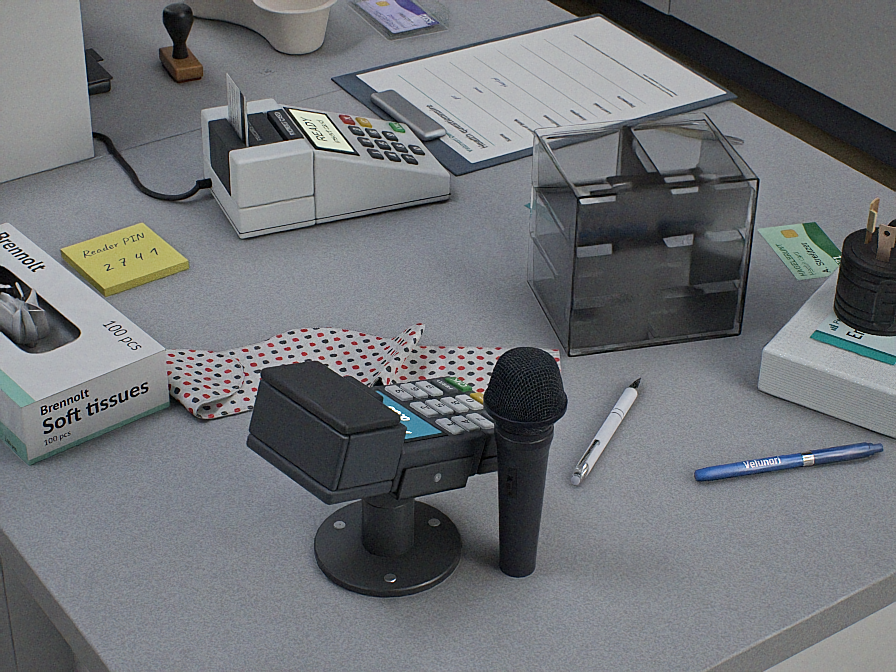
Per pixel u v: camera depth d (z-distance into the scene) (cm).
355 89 176.7
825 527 122.6
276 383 109.2
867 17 310.6
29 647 187.5
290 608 115.0
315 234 154.0
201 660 111.0
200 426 131.0
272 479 126.0
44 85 158.4
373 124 162.4
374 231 154.6
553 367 109.9
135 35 187.2
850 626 119.4
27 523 121.6
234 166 149.6
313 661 111.1
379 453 108.5
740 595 116.7
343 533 120.2
